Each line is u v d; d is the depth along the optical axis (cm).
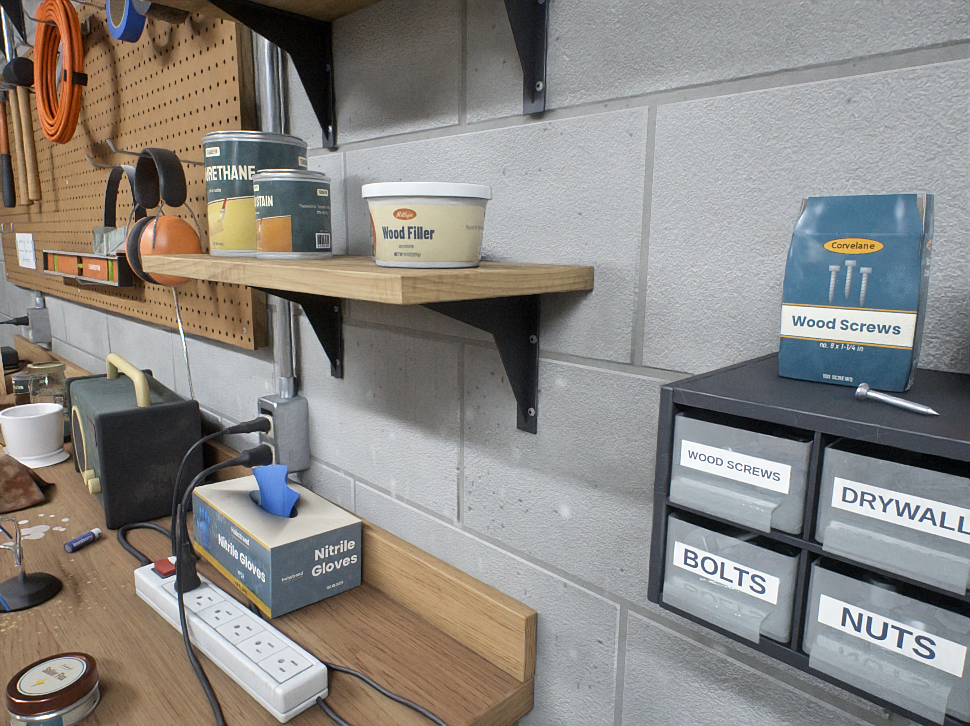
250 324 93.4
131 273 121.8
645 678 54.8
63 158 151.8
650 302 49.9
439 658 66.3
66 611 74.0
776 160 42.0
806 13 39.7
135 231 92.3
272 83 82.0
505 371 61.8
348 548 77.8
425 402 71.2
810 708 45.1
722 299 45.8
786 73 41.2
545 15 52.8
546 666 63.1
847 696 43.2
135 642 68.5
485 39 58.4
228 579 81.1
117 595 77.3
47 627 70.9
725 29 43.3
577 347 55.3
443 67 62.6
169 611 71.0
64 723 56.2
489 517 66.1
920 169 36.6
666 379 50.0
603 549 56.2
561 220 54.8
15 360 204.5
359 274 42.0
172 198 88.4
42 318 193.7
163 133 107.2
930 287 37.0
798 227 33.2
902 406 28.1
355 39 71.8
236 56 86.1
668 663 53.0
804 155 40.8
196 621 66.7
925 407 27.4
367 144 73.1
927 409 27.3
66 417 151.8
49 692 55.9
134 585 79.6
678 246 47.6
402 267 46.0
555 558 60.4
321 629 71.0
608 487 55.0
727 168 44.3
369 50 70.3
